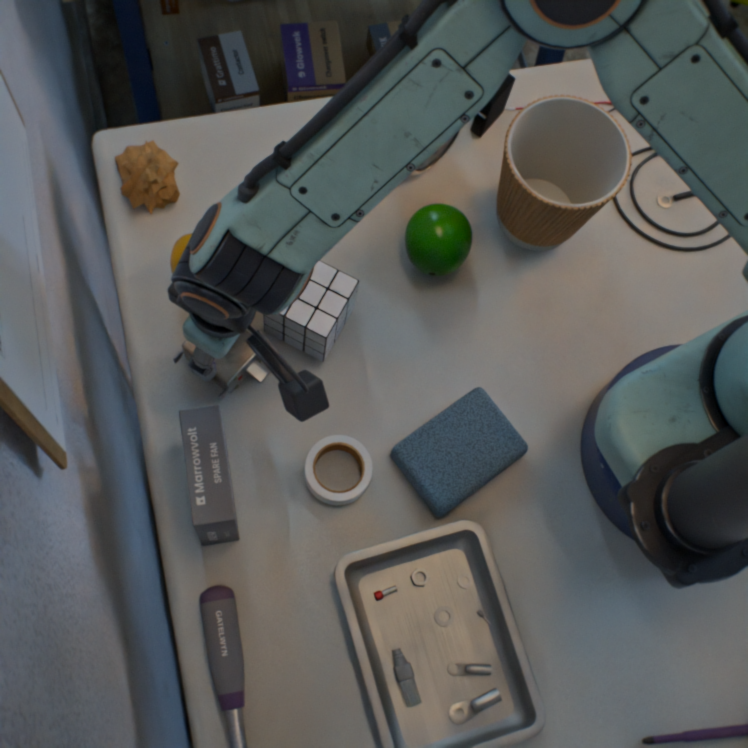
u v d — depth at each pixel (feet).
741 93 1.521
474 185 3.020
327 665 2.572
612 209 3.040
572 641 2.647
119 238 2.865
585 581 2.697
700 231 3.032
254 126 3.009
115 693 2.311
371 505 2.704
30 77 2.932
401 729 2.530
